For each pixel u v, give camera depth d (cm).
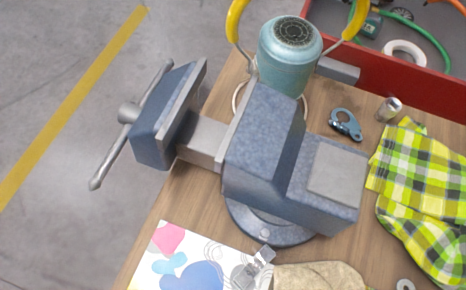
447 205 50.4
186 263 45.8
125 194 140.7
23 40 175.3
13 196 136.3
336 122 57.6
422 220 51.2
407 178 53.6
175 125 37.9
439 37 99.4
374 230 50.3
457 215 48.7
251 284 45.2
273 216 46.6
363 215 51.3
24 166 142.7
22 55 170.6
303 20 44.6
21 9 185.7
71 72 168.1
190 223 48.6
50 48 174.2
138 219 136.3
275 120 38.2
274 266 46.6
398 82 68.7
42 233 130.5
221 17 195.4
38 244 128.4
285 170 38.3
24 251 126.8
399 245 49.6
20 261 125.1
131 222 135.4
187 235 47.6
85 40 178.7
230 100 59.4
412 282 47.2
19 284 121.4
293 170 40.6
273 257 45.5
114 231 133.2
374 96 62.6
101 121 156.2
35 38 176.6
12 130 150.2
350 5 102.8
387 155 55.8
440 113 71.6
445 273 46.3
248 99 38.3
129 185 142.7
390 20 101.1
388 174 54.0
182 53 179.9
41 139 149.3
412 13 103.6
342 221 39.1
